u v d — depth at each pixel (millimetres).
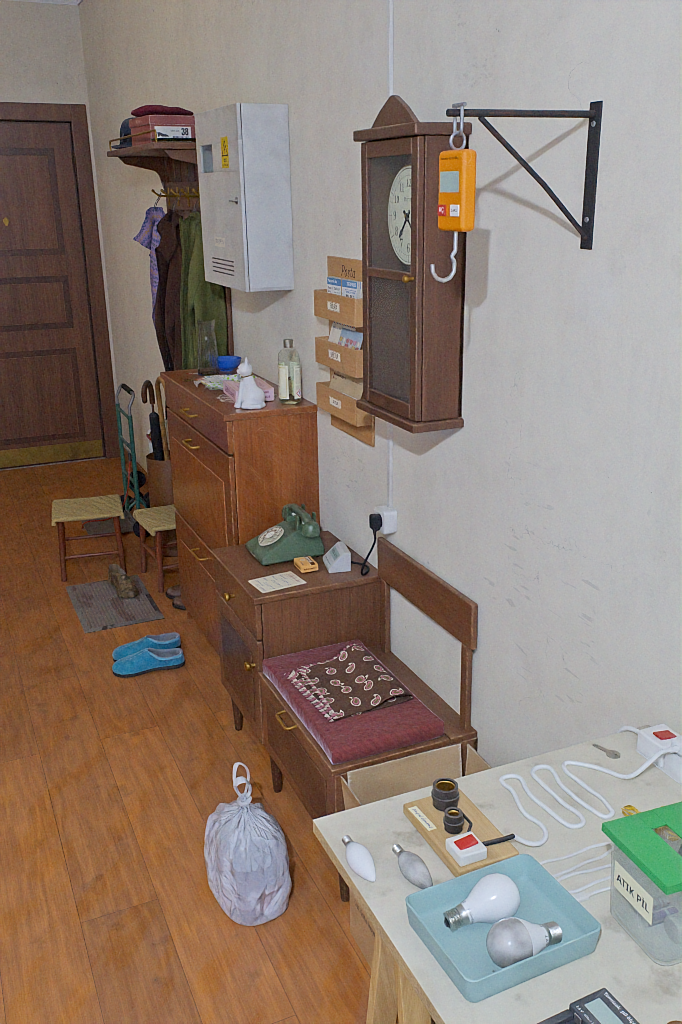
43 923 2356
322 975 2185
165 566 4251
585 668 1937
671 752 1572
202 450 3296
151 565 4581
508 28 1873
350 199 2634
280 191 3006
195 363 3835
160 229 4015
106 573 4494
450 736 2367
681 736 1595
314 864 2537
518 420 2029
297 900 2412
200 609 3660
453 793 1469
